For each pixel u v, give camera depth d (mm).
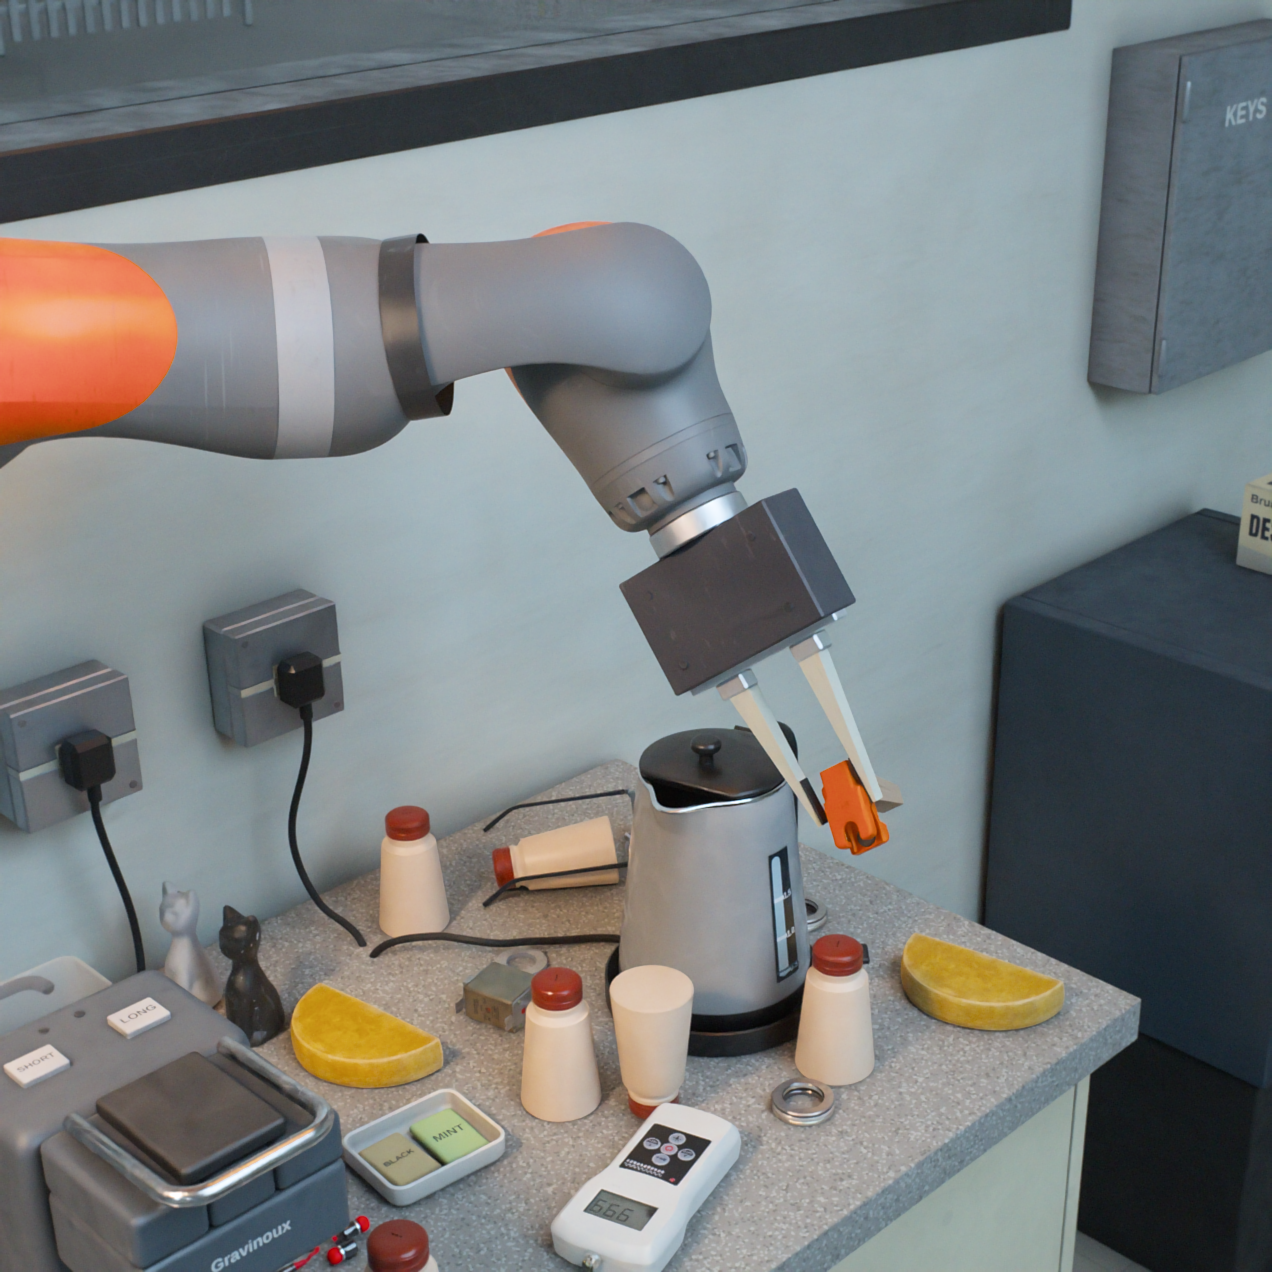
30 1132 1115
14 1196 1130
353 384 1191
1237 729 2287
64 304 1106
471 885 1828
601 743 2053
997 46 2177
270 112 1561
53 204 1455
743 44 1899
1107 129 2365
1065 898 2554
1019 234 2306
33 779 1531
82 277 1117
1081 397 2497
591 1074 1513
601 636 2006
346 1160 1465
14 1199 1132
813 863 1852
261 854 1777
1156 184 2340
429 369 1193
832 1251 1413
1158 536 2666
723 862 1536
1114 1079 2596
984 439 2376
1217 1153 2509
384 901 1745
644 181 1866
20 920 1619
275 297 1174
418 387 1195
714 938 1556
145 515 1591
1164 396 2637
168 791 1685
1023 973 1628
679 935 1561
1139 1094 2573
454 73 1713
